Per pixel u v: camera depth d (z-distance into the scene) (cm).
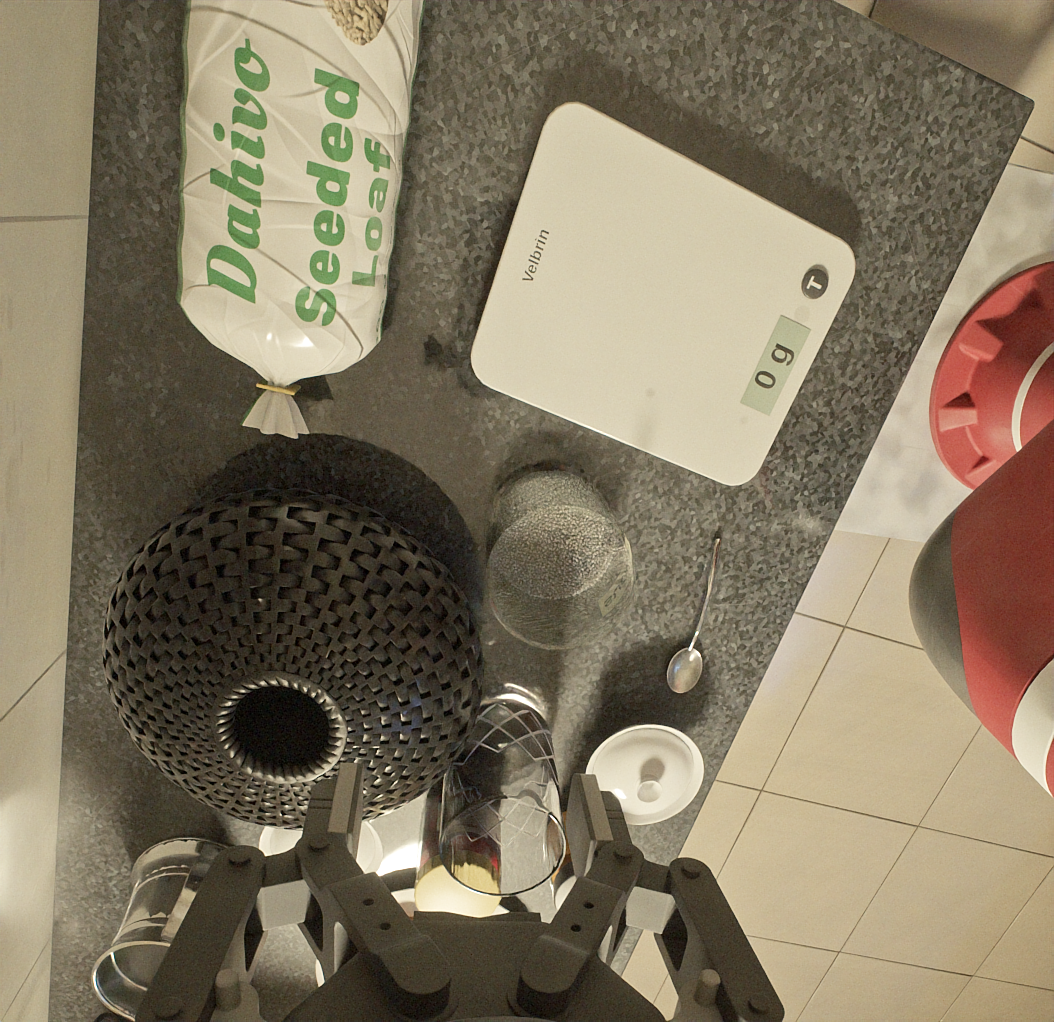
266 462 60.9
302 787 56.8
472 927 20.7
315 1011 17.9
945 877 208.6
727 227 55.1
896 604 169.6
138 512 61.7
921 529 87.8
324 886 20.5
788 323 58.4
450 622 57.2
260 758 55.6
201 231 44.6
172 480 60.8
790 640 171.0
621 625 70.3
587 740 75.6
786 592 70.5
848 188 56.3
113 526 62.0
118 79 49.5
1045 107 129.8
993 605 50.0
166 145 51.3
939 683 180.0
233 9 40.0
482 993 18.9
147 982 72.7
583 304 56.4
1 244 43.6
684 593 69.5
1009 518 51.5
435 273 56.2
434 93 51.4
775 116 53.9
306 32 40.5
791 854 199.3
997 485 53.6
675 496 65.4
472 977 19.3
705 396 60.2
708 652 72.5
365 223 45.9
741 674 73.9
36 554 56.6
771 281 57.0
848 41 52.4
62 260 50.5
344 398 59.4
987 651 49.6
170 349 56.7
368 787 58.8
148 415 58.6
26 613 57.2
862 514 86.3
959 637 51.9
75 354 55.3
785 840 197.0
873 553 163.5
